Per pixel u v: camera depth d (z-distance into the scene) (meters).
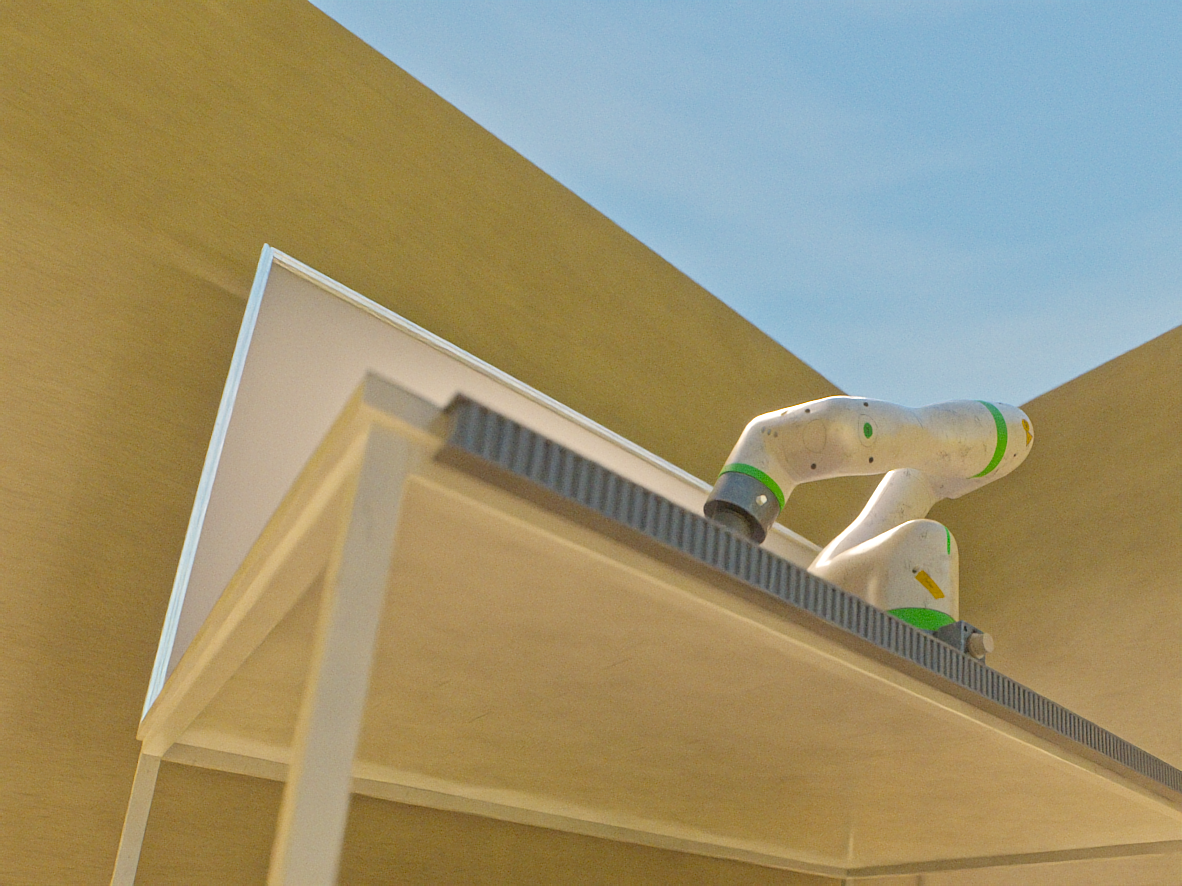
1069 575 3.032
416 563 0.759
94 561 1.548
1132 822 1.777
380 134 2.059
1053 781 1.459
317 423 1.719
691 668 0.999
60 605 1.504
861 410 1.097
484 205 2.253
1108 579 2.912
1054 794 1.555
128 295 1.633
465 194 2.214
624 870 2.318
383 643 0.955
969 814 1.767
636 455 2.326
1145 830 1.857
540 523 0.640
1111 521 2.945
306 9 1.956
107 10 1.654
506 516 0.620
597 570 0.698
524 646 0.950
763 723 1.202
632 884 2.331
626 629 0.892
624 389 2.527
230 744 1.443
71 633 1.511
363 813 1.848
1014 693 1.057
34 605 1.476
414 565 0.763
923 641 0.924
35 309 1.522
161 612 1.618
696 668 0.998
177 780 1.605
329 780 0.509
